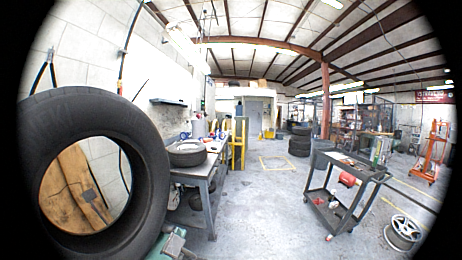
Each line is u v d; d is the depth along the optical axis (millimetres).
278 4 1832
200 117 1477
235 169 2326
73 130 88
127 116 247
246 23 2854
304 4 1590
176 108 1383
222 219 1032
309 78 5865
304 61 4748
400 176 767
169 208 863
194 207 911
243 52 4959
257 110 6239
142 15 480
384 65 1677
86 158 272
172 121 1301
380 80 2500
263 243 706
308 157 2850
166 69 1054
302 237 688
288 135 6348
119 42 402
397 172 922
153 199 356
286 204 1233
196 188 1322
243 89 5430
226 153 2065
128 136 275
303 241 639
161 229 336
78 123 99
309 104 8383
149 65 780
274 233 811
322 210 867
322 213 825
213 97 3470
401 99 1748
